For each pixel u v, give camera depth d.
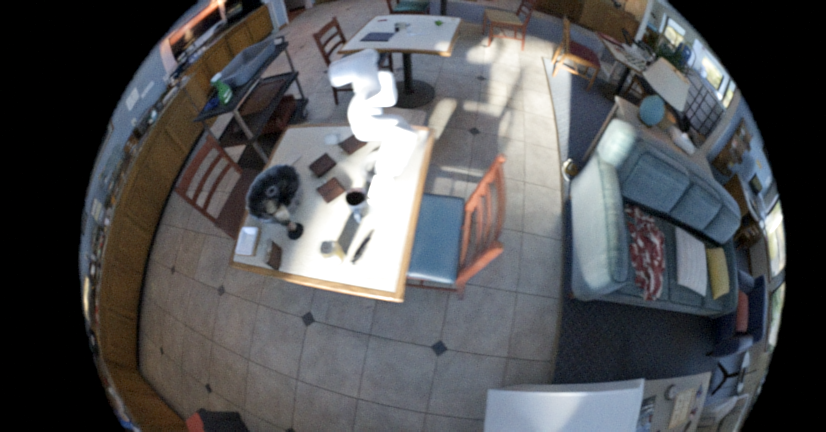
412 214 1.075
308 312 1.700
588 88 2.376
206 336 1.608
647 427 1.038
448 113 2.195
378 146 1.174
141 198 1.435
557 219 1.913
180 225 1.890
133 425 0.448
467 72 2.404
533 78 2.427
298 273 1.003
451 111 2.204
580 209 1.611
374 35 1.510
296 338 1.648
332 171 1.136
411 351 1.646
